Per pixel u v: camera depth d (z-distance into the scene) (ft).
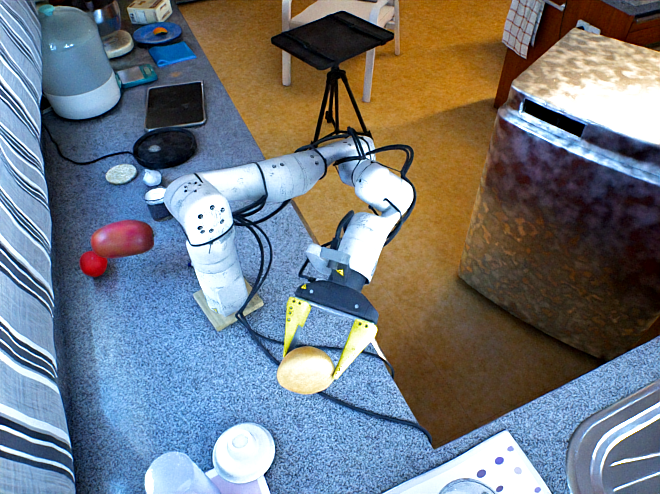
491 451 2.926
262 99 10.871
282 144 9.746
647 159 4.484
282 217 4.324
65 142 5.125
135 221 3.620
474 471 2.851
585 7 7.693
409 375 6.368
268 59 12.100
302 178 3.338
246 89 11.166
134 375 3.320
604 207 4.935
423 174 9.066
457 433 5.852
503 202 5.824
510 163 5.444
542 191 5.323
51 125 5.341
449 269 7.545
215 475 2.860
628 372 3.281
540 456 2.925
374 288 7.321
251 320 3.606
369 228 2.685
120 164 4.861
